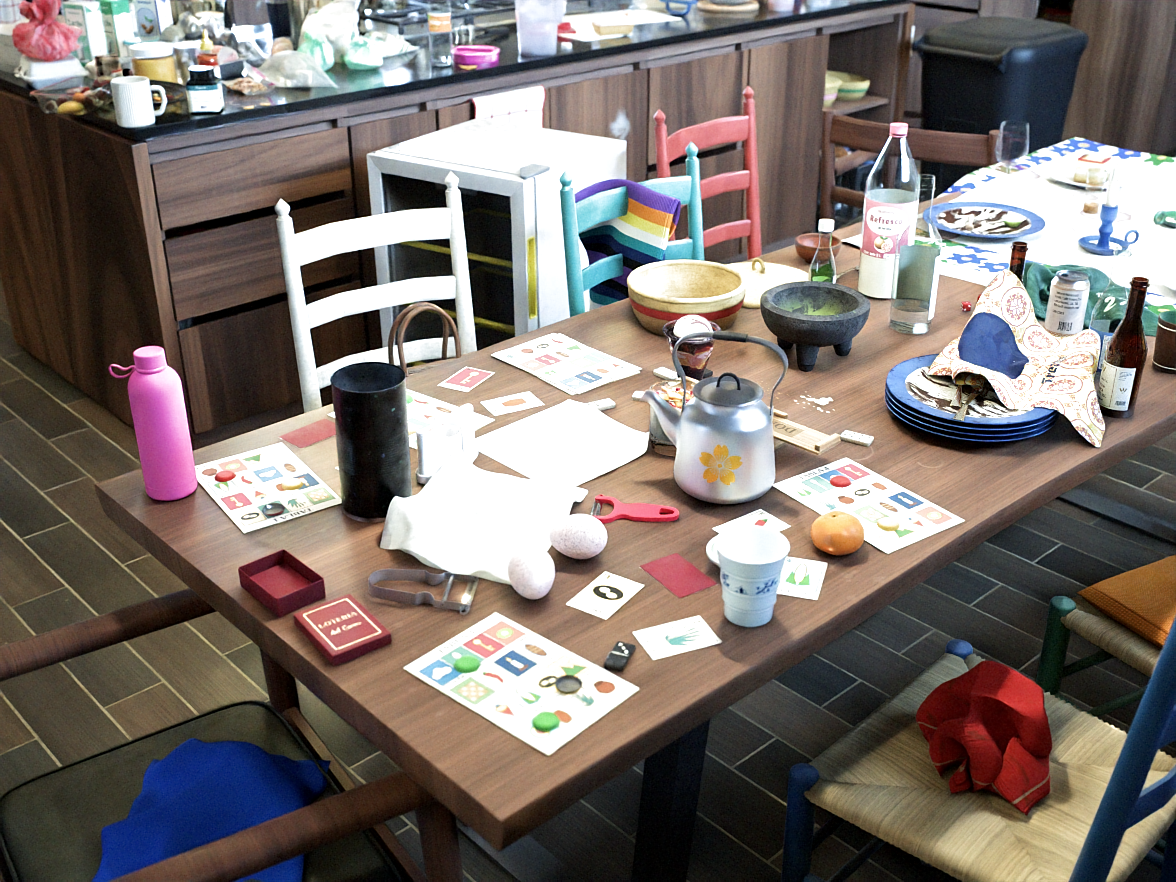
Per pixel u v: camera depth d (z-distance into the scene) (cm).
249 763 170.1
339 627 156.2
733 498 182.5
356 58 382.4
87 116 339.3
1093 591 215.2
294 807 167.7
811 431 195.5
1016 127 503.0
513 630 157.7
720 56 449.2
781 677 273.4
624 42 423.2
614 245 287.4
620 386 221.5
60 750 254.2
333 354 380.7
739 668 151.0
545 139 335.7
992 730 179.2
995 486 189.4
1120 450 202.9
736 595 156.2
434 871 156.5
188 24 380.8
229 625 291.6
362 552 174.3
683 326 212.2
